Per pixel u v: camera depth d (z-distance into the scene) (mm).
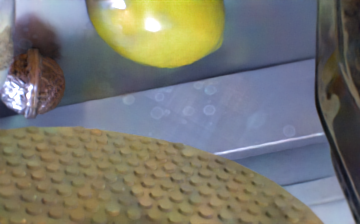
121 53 298
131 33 281
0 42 296
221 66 404
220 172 145
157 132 390
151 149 148
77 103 409
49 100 353
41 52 364
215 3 296
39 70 344
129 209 123
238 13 365
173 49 290
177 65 307
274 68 410
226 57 397
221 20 305
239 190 139
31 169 131
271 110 392
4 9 293
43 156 136
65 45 363
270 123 386
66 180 130
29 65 344
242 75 409
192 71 404
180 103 401
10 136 144
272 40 391
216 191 137
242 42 388
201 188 137
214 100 400
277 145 381
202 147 381
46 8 336
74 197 124
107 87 402
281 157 396
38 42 357
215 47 320
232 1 356
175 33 284
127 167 140
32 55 347
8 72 350
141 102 404
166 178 138
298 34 390
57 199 123
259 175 147
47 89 349
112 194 128
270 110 392
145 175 137
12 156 135
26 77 345
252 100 397
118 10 276
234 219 127
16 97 346
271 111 391
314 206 379
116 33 283
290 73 406
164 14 277
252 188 139
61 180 128
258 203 134
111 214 121
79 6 339
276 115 389
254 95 399
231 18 368
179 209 126
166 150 149
